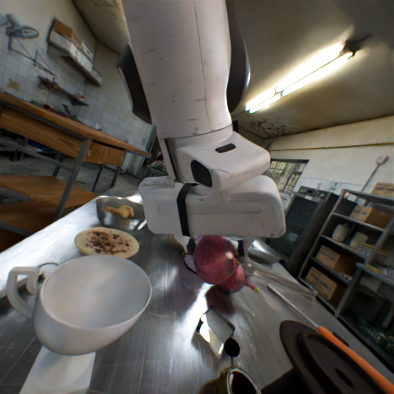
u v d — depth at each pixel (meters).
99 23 4.299
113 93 5.445
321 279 2.665
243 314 0.400
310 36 2.329
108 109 5.494
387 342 1.942
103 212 0.458
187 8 0.144
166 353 0.263
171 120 0.178
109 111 5.507
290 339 0.223
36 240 0.367
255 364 0.310
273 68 3.010
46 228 0.408
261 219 0.231
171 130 0.181
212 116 0.178
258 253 0.725
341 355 0.235
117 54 5.310
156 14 0.145
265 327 0.396
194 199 0.234
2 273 0.289
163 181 0.254
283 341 0.215
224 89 0.185
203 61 0.157
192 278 0.434
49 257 0.338
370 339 2.025
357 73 2.586
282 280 0.590
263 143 6.483
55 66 4.094
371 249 2.362
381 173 2.912
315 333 0.240
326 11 2.052
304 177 4.139
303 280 2.818
